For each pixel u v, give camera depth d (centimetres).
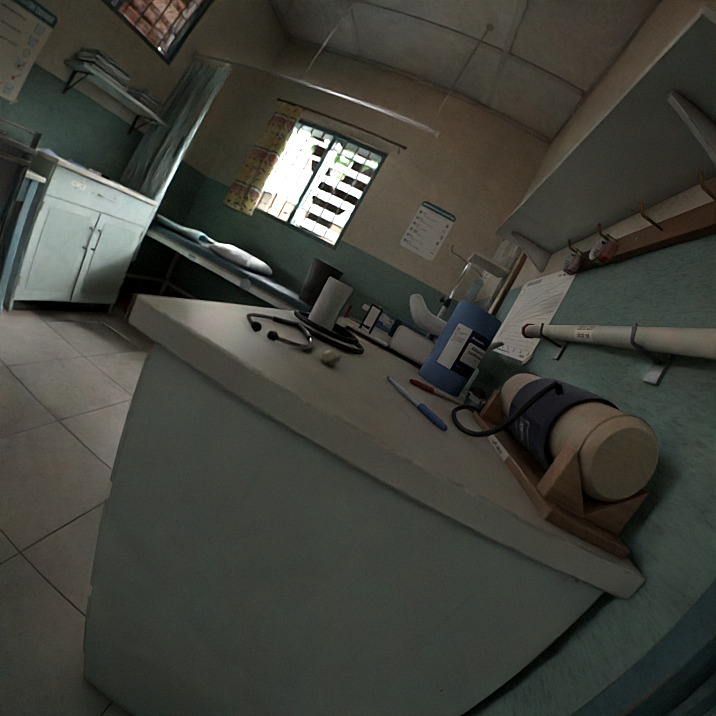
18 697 28.5
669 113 31.4
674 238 39.3
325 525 26.9
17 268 122.5
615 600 24.0
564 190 65.1
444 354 69.8
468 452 33.8
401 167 239.9
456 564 25.6
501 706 26.4
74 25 100.1
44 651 38.9
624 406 38.4
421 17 164.7
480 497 23.6
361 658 28.3
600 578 22.7
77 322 161.5
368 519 26.3
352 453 24.6
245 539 28.4
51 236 130.1
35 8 78.1
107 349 156.6
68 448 88.5
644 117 34.9
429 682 27.6
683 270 36.9
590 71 140.4
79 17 99.2
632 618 21.1
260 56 226.6
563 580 24.4
